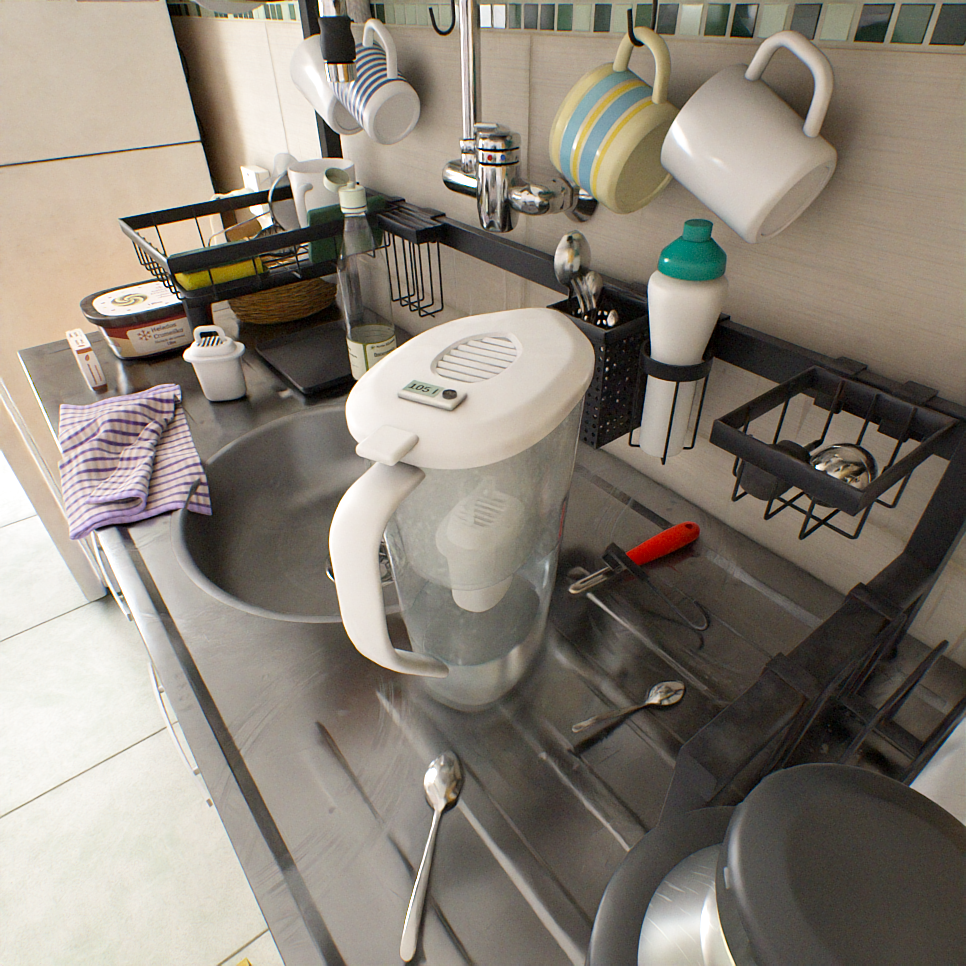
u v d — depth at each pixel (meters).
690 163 0.459
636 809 0.454
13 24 1.117
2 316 1.307
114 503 0.721
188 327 1.040
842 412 0.540
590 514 0.710
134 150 1.311
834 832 0.134
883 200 0.456
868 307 0.491
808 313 0.530
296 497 0.912
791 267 0.527
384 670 0.551
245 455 0.845
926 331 0.466
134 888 1.209
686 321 0.501
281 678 0.546
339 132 0.875
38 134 1.206
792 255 0.523
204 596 0.622
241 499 0.851
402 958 0.376
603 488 0.745
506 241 0.737
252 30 1.124
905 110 0.426
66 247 1.317
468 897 0.411
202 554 0.745
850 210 0.475
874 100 0.437
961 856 0.130
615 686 0.532
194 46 1.362
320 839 0.441
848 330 0.510
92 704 1.527
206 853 1.257
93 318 0.969
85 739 1.455
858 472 0.421
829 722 0.505
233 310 1.118
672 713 0.513
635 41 0.491
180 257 0.733
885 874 0.127
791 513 0.619
